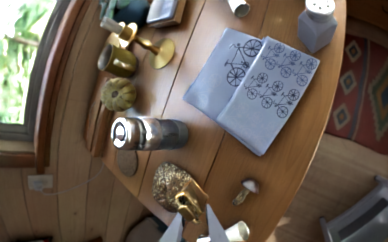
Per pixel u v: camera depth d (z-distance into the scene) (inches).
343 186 26.63
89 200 28.34
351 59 27.66
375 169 22.87
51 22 16.56
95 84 23.13
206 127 12.62
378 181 20.53
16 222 13.96
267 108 9.91
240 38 11.51
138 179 15.96
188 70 14.02
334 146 29.02
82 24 18.15
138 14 16.20
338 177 27.61
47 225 20.11
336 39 8.24
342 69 28.90
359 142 25.79
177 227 5.38
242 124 10.64
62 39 15.73
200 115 12.99
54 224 21.55
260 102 10.22
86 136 23.21
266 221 9.54
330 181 28.44
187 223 12.73
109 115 19.08
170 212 13.56
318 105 8.80
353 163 26.18
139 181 15.86
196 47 13.85
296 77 9.11
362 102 26.12
